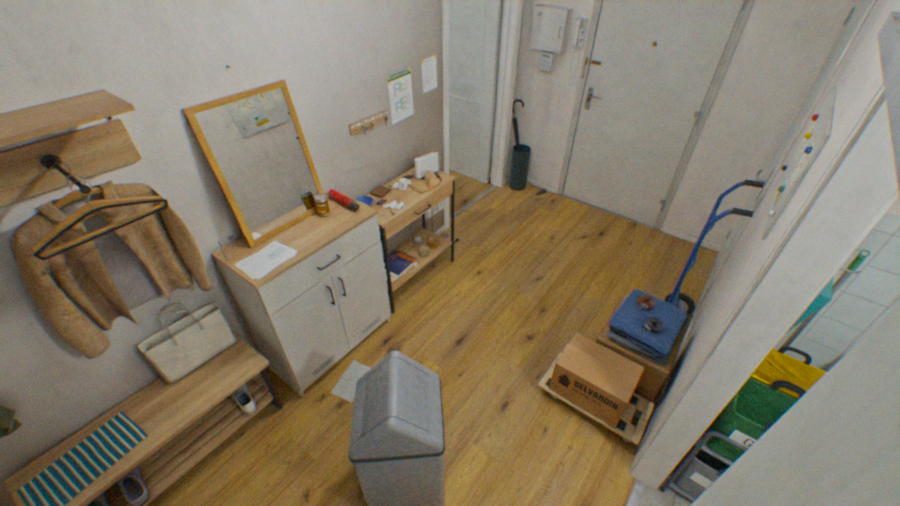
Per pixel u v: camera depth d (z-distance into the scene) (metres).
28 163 1.368
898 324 0.311
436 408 1.715
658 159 3.495
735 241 2.588
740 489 0.453
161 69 1.575
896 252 1.560
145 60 1.525
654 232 3.791
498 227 3.826
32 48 1.286
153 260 1.750
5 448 1.660
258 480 2.128
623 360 2.265
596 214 4.004
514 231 3.781
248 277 1.895
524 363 2.689
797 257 1.160
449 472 2.167
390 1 2.300
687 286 3.253
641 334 2.224
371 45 2.315
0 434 1.542
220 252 2.029
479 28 3.546
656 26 3.017
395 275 2.969
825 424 0.344
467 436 2.315
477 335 2.861
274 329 2.067
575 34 3.322
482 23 3.506
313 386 2.546
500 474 2.162
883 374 0.299
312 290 2.165
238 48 1.765
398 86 2.606
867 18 1.754
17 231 1.361
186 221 1.879
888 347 0.309
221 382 2.042
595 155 3.818
